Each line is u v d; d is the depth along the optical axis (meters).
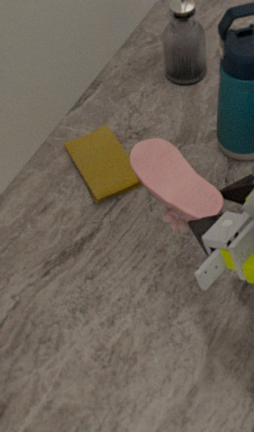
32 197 0.808
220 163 0.824
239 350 0.661
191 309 0.694
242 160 0.822
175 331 0.679
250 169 0.815
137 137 0.863
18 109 0.784
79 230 0.771
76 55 0.870
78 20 0.844
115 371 0.655
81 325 0.690
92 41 0.898
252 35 0.706
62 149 0.858
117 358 0.664
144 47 0.984
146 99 0.909
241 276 0.559
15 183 0.825
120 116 0.891
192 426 0.615
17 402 0.641
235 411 0.621
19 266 0.743
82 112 0.901
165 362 0.658
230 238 0.554
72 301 0.710
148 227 0.767
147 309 0.698
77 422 0.624
